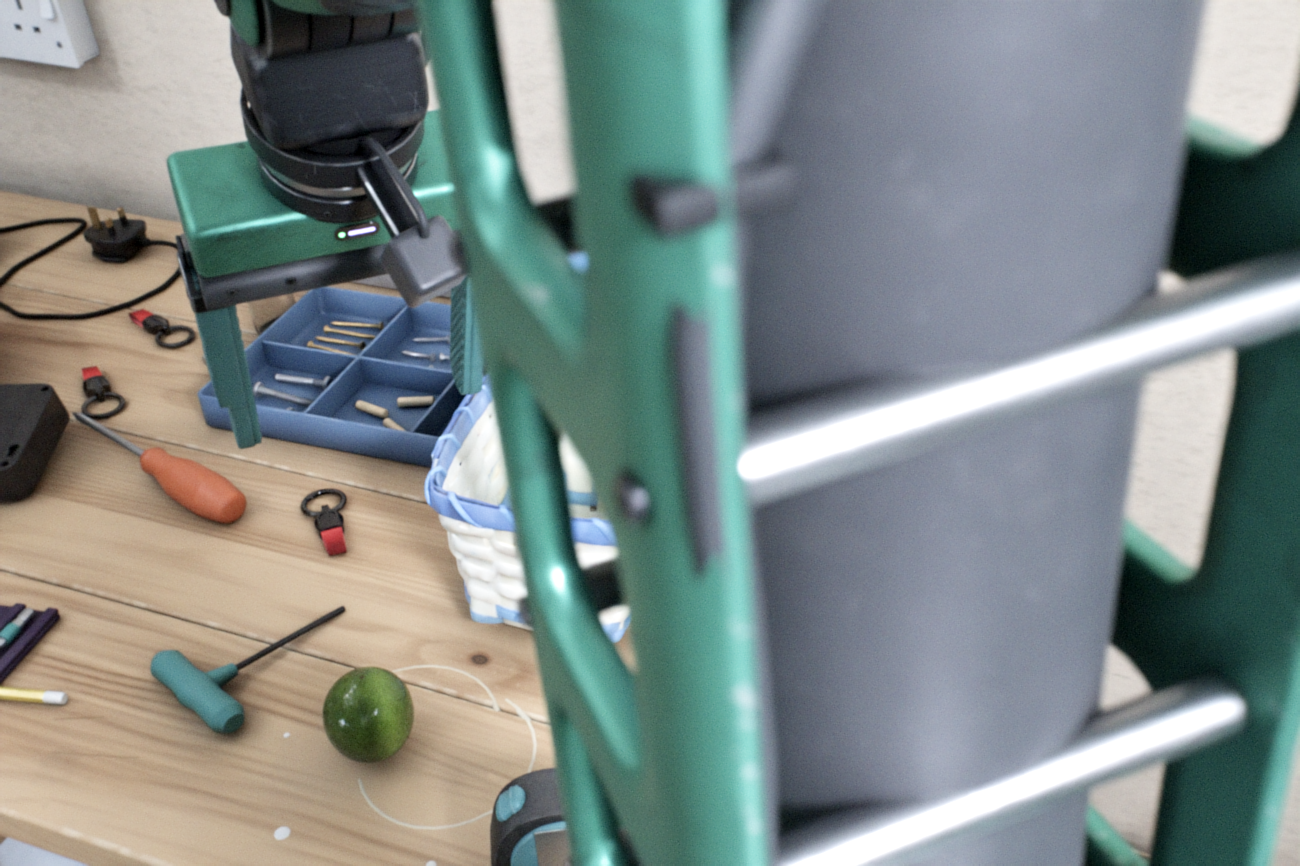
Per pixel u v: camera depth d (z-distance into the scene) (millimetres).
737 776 140
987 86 118
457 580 922
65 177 1472
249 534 977
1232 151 158
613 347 119
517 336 157
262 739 816
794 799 174
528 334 151
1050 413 141
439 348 1167
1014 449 141
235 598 921
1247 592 173
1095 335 137
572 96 109
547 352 144
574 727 215
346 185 518
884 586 150
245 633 893
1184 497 1143
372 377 1122
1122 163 128
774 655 161
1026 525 148
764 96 101
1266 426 161
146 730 829
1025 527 148
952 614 152
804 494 145
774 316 134
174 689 836
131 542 978
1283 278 143
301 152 516
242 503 986
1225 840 193
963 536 146
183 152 549
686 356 111
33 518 1008
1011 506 146
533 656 859
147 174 1420
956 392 133
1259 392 160
